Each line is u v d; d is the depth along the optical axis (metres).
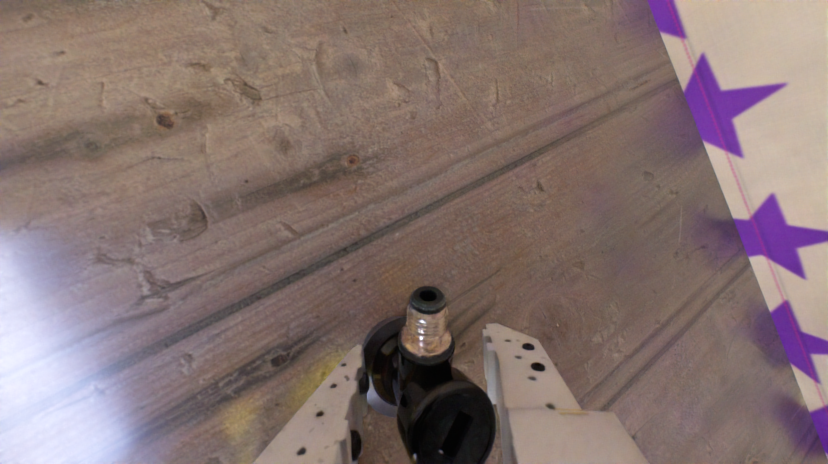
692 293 0.185
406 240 0.129
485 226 0.142
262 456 0.056
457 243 0.137
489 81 0.148
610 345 0.161
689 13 0.178
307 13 0.122
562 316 0.153
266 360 0.109
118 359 0.096
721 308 0.193
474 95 0.145
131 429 0.095
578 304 0.156
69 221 0.094
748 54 0.165
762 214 0.190
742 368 0.196
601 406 0.156
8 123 0.091
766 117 0.170
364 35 0.129
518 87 0.154
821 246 0.174
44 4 0.096
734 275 0.200
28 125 0.093
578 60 0.169
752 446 0.194
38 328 0.090
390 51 0.133
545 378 0.071
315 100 0.121
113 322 0.096
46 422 0.089
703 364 0.184
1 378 0.087
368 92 0.128
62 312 0.092
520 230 0.148
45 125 0.094
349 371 0.083
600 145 0.169
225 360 0.105
